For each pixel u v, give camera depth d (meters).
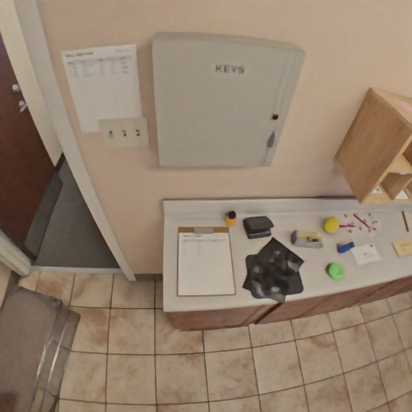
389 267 0.987
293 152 0.879
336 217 1.164
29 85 1.660
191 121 0.643
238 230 1.064
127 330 1.473
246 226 1.062
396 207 1.237
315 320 1.615
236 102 0.607
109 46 0.515
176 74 0.530
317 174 0.989
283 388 1.296
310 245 1.017
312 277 0.939
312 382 1.320
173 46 0.474
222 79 0.552
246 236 1.047
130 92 0.630
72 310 1.389
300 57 0.511
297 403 1.228
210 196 1.041
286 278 0.871
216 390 1.276
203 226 1.062
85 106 0.640
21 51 1.451
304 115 0.749
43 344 1.040
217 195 1.040
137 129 0.732
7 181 1.348
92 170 0.850
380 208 1.221
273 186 1.027
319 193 1.097
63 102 0.613
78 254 1.791
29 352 0.994
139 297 1.637
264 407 1.213
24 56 1.506
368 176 0.714
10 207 1.383
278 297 0.870
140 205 1.043
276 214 1.139
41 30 0.435
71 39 0.481
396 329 1.552
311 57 0.587
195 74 0.535
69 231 1.917
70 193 2.190
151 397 1.209
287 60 0.518
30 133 1.602
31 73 1.656
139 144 0.780
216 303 0.846
